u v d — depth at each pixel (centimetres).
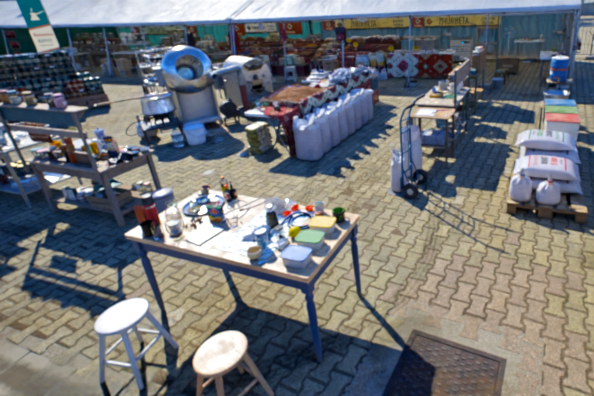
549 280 321.1
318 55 1277.8
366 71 842.3
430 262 350.8
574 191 416.1
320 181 522.3
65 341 289.9
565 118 496.1
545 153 459.3
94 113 946.9
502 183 488.5
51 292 342.1
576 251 354.4
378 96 913.6
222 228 281.9
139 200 453.6
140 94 1140.7
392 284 326.2
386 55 1180.8
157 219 287.2
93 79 973.3
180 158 630.3
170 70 692.7
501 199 450.9
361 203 459.8
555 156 455.4
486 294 309.7
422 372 248.4
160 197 423.5
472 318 287.3
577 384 236.2
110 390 250.5
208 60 733.1
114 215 463.2
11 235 435.4
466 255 357.4
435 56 1096.2
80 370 265.8
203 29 1822.0
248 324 293.3
